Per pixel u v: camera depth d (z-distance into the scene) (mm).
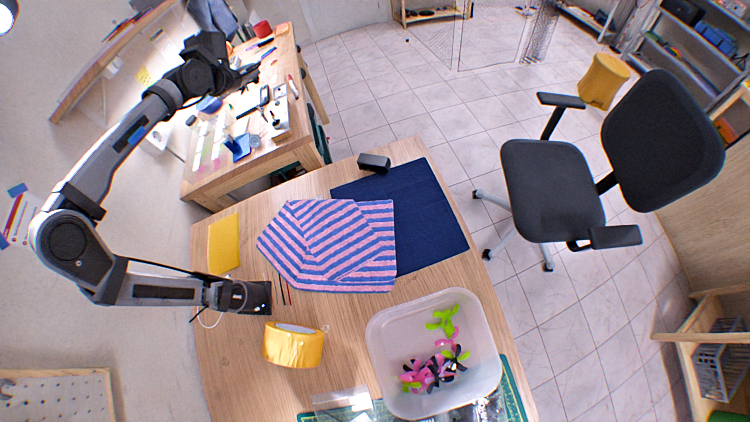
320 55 2164
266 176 1380
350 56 2051
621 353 752
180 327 443
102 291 140
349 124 1638
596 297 916
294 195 572
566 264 1028
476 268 438
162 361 346
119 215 365
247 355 428
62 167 230
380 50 2023
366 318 434
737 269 409
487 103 1544
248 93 720
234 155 577
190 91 250
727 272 470
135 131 185
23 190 147
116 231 347
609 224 1048
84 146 285
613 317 845
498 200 1130
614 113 568
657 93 373
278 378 401
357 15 2177
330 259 480
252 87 733
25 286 128
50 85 188
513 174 805
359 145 1542
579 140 1307
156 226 478
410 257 468
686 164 316
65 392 122
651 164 440
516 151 838
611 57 1109
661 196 410
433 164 546
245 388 396
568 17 2111
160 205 510
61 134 226
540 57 1730
